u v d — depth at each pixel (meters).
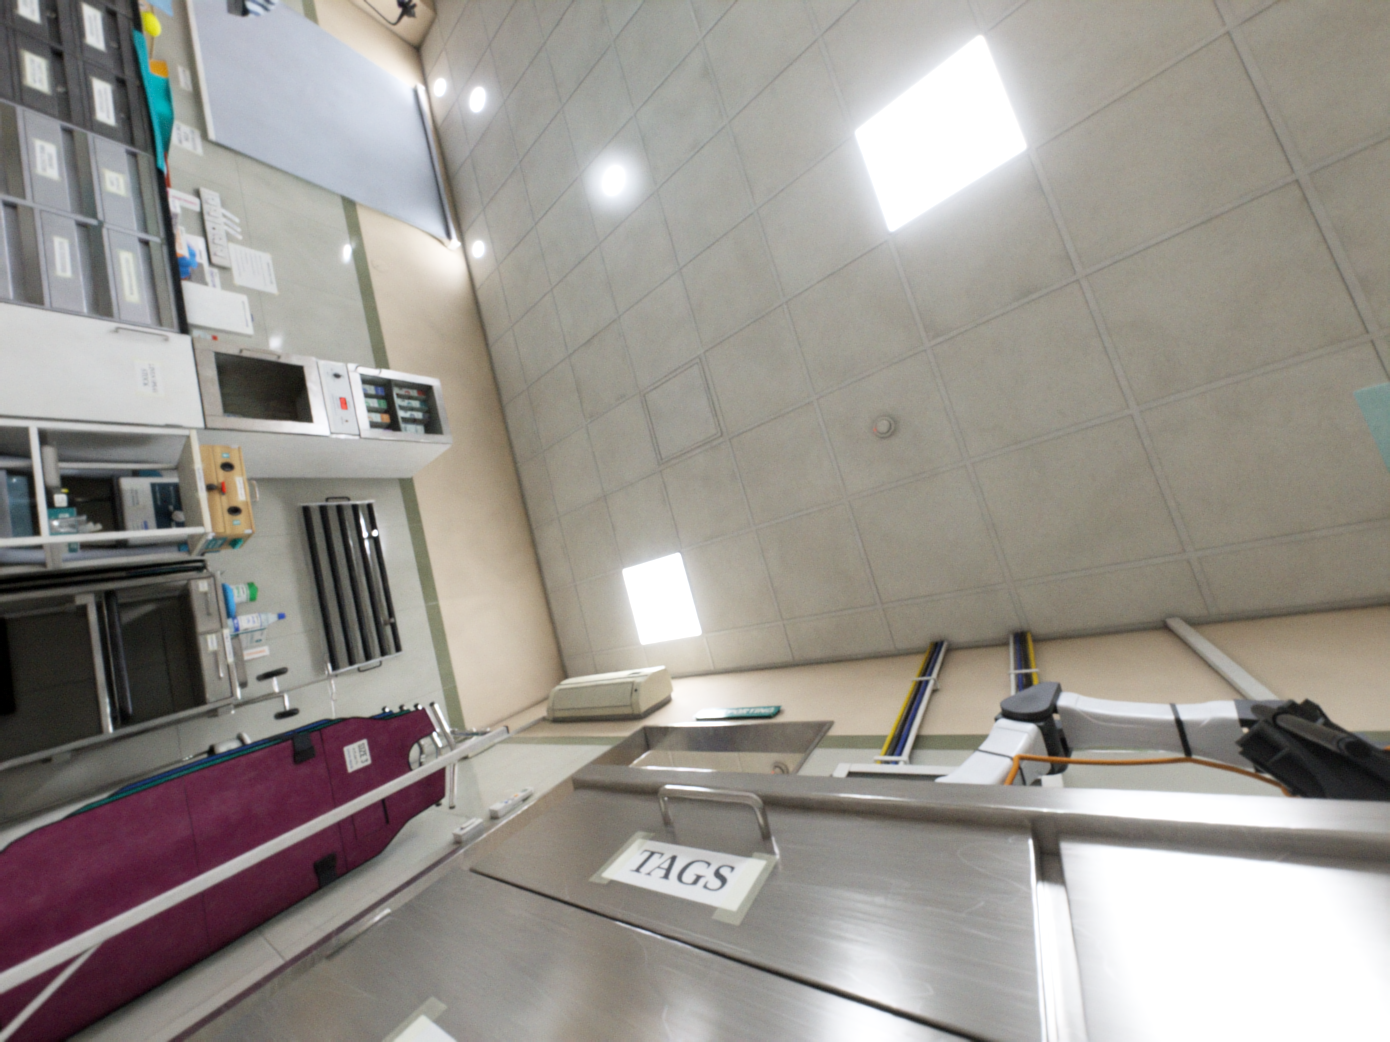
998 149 1.969
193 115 2.916
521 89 3.741
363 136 3.773
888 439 2.310
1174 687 1.346
